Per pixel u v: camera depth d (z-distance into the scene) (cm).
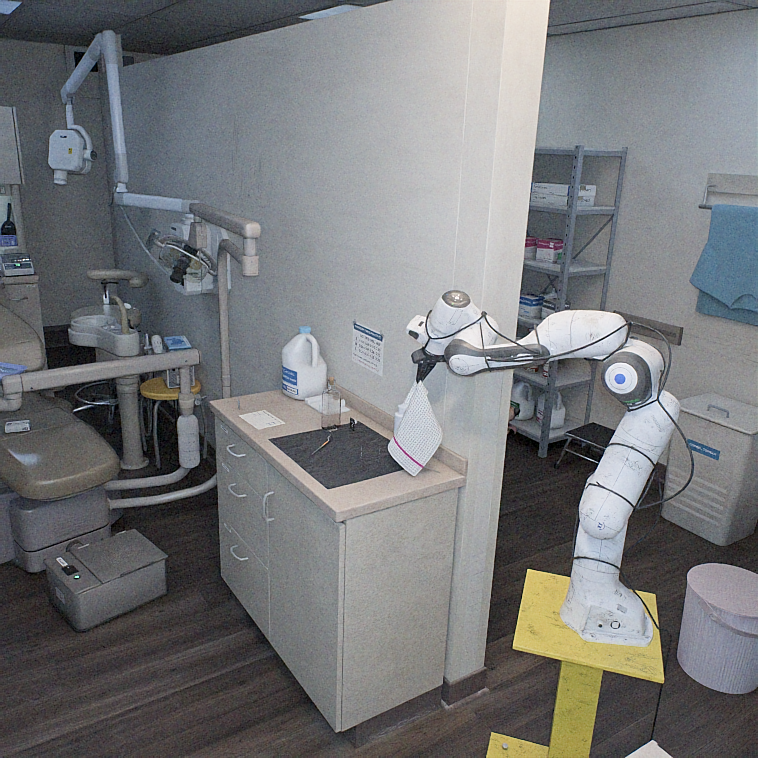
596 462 397.5
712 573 259.0
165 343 394.9
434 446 204.8
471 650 236.2
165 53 596.0
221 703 235.9
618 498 158.6
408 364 228.3
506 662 259.3
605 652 167.6
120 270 459.0
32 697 235.8
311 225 269.5
